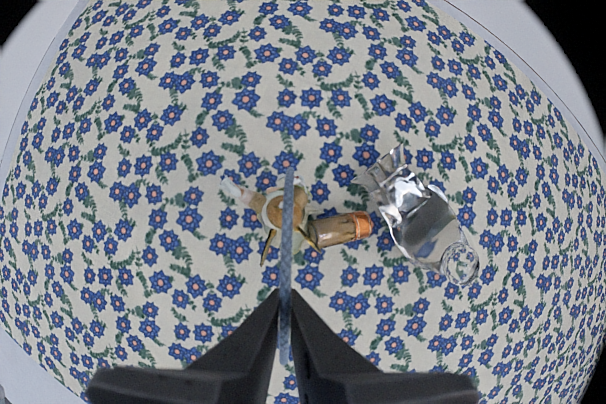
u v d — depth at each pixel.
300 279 0.279
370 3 0.246
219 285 0.281
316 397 0.072
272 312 0.102
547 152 0.255
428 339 0.282
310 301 0.280
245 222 0.274
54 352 0.298
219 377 0.055
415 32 0.248
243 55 0.258
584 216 0.261
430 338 0.282
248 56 0.258
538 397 0.291
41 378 0.306
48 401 0.311
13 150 0.273
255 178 0.270
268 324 0.094
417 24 0.247
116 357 0.294
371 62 0.255
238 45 0.256
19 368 0.308
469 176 0.264
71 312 0.290
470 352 0.283
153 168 0.271
